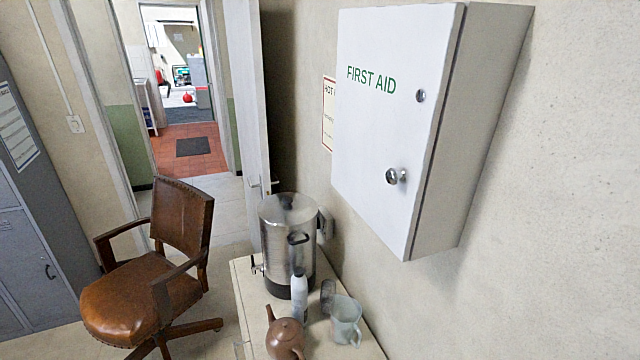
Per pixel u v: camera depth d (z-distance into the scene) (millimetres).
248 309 1193
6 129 1508
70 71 1741
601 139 388
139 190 3501
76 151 1936
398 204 580
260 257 1455
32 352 1810
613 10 357
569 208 437
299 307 1061
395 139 554
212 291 2249
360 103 650
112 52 2831
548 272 481
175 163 4199
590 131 398
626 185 372
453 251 671
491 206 559
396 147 555
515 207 515
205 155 4470
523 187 496
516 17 429
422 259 780
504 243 547
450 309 712
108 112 3039
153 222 1771
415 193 526
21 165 1577
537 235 487
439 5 410
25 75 1674
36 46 1637
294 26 1381
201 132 5363
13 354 1796
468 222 617
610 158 383
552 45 422
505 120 505
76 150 1934
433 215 569
